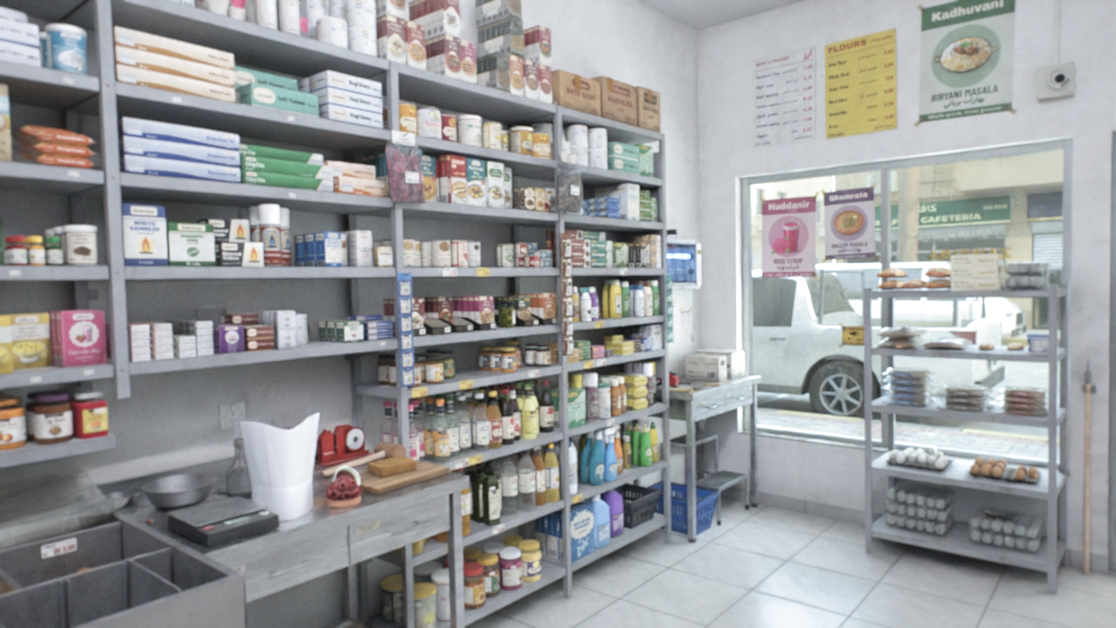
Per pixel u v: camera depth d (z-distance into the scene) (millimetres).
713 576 3605
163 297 2313
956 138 3905
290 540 1901
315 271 2369
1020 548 3515
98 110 2091
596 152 3566
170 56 2042
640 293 3847
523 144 3152
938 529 3730
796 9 4432
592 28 3996
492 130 3001
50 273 1814
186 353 2071
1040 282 3359
